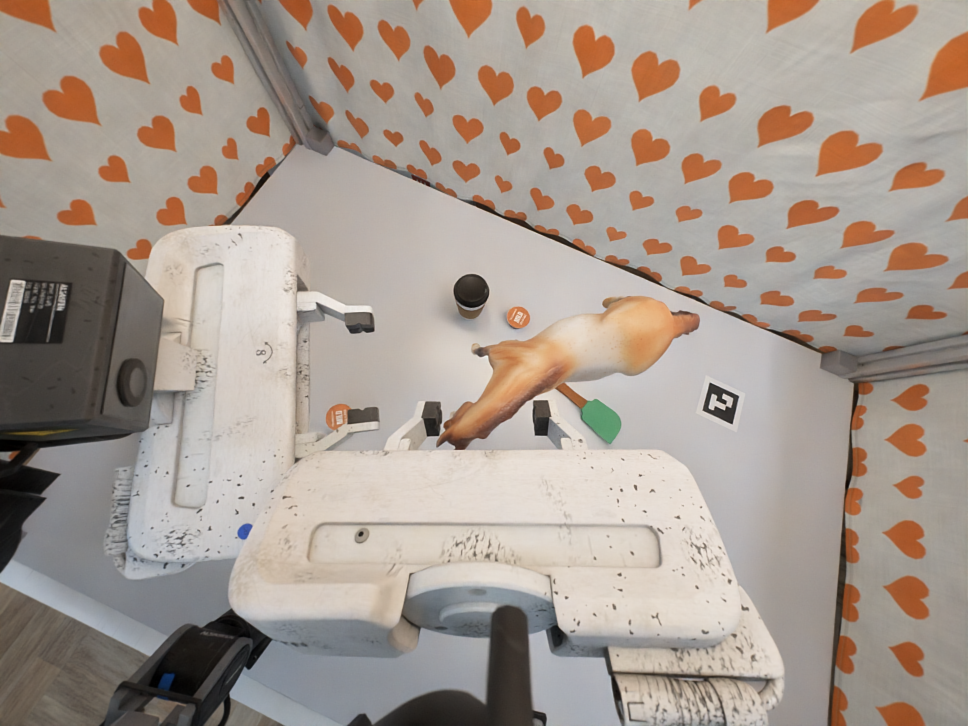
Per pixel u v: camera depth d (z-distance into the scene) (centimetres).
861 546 56.8
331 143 73.3
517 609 5.2
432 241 69.7
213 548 15.9
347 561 12.4
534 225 71.9
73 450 53.4
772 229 50.2
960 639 43.9
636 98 42.9
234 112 59.9
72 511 51.1
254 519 16.5
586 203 61.4
